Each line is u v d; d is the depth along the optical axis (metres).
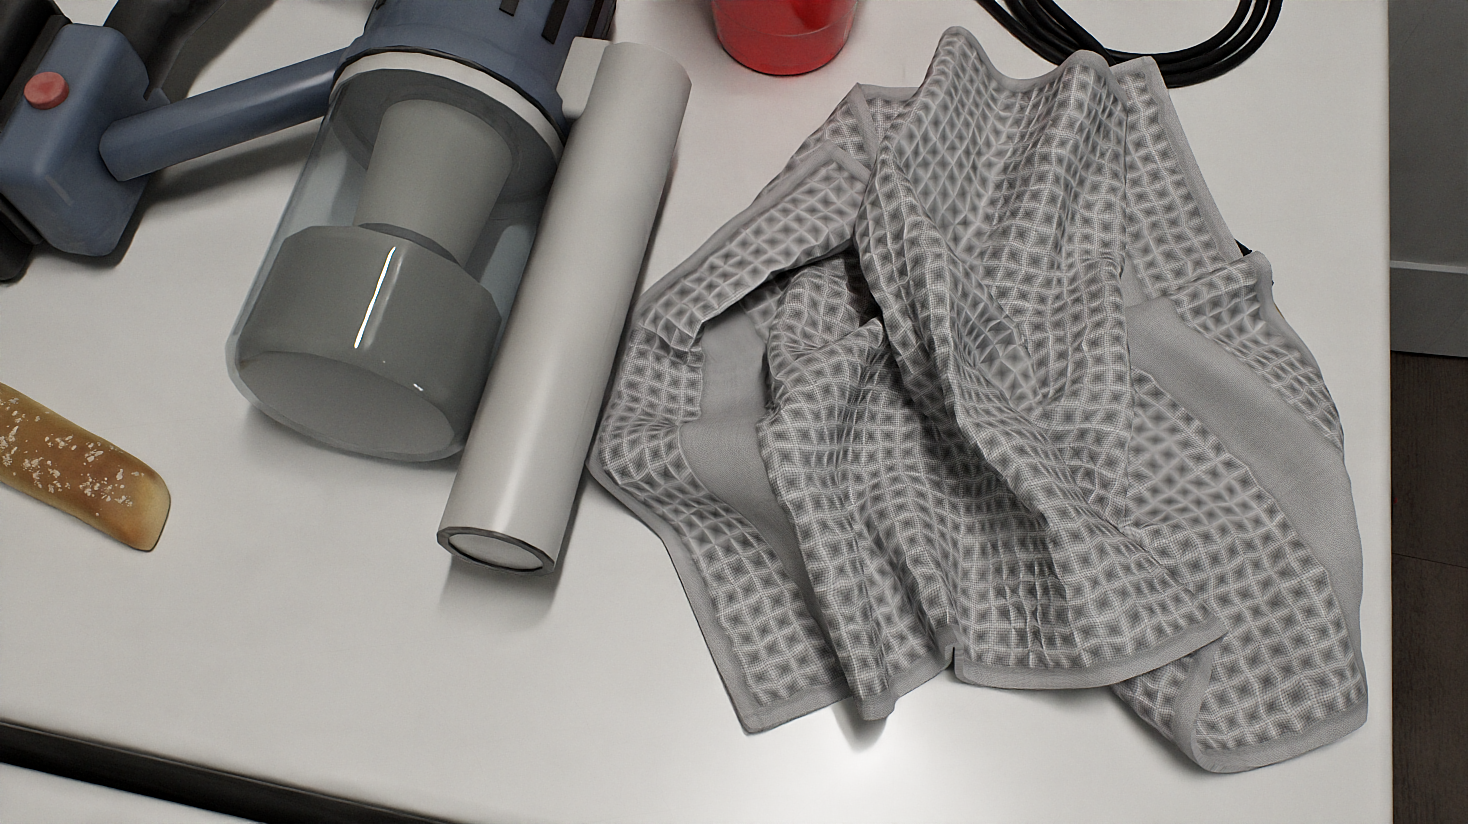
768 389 0.516
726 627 0.488
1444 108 1.247
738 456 0.463
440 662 0.486
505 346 0.466
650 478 0.486
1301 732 0.465
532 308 0.468
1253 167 0.584
